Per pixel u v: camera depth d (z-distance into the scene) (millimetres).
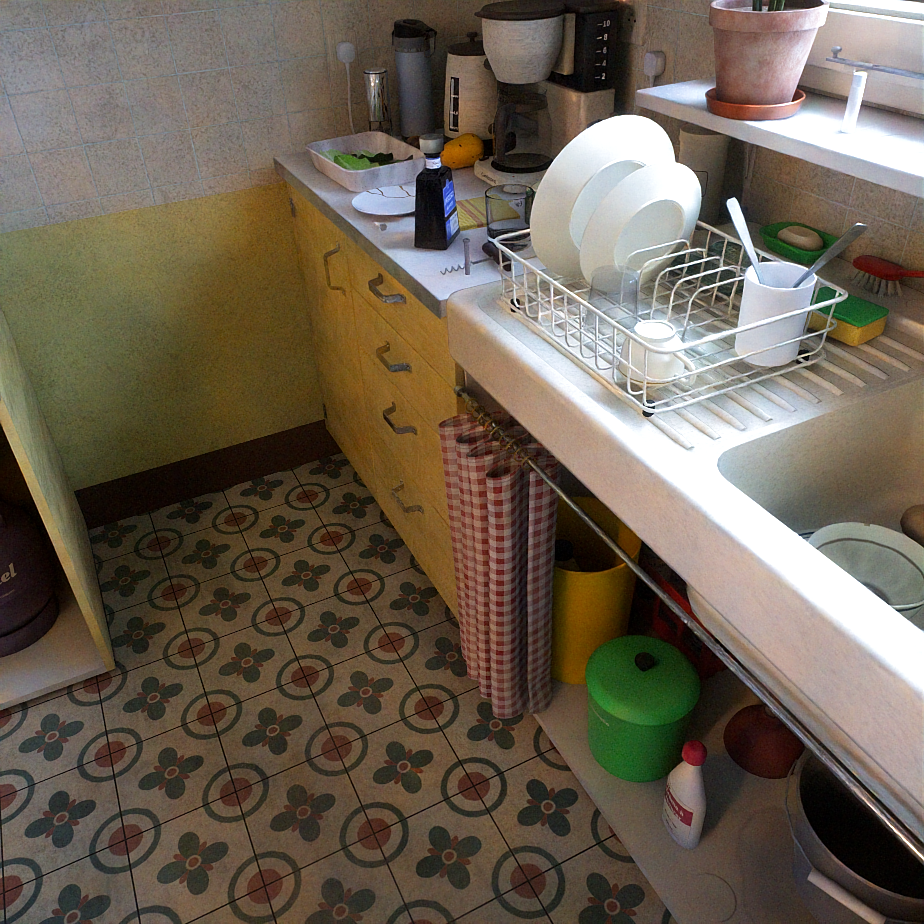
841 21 1179
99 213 1850
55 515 1607
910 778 679
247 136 1905
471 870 1442
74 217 1832
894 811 792
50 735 1705
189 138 1854
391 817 1527
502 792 1558
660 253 1175
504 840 1483
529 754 1621
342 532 2179
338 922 1382
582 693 1588
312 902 1410
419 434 1636
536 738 1650
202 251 1991
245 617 1948
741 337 1037
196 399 2178
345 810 1542
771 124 1150
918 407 1070
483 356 1198
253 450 2334
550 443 1086
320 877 1443
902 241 1224
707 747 1483
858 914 1097
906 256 1225
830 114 1177
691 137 1395
